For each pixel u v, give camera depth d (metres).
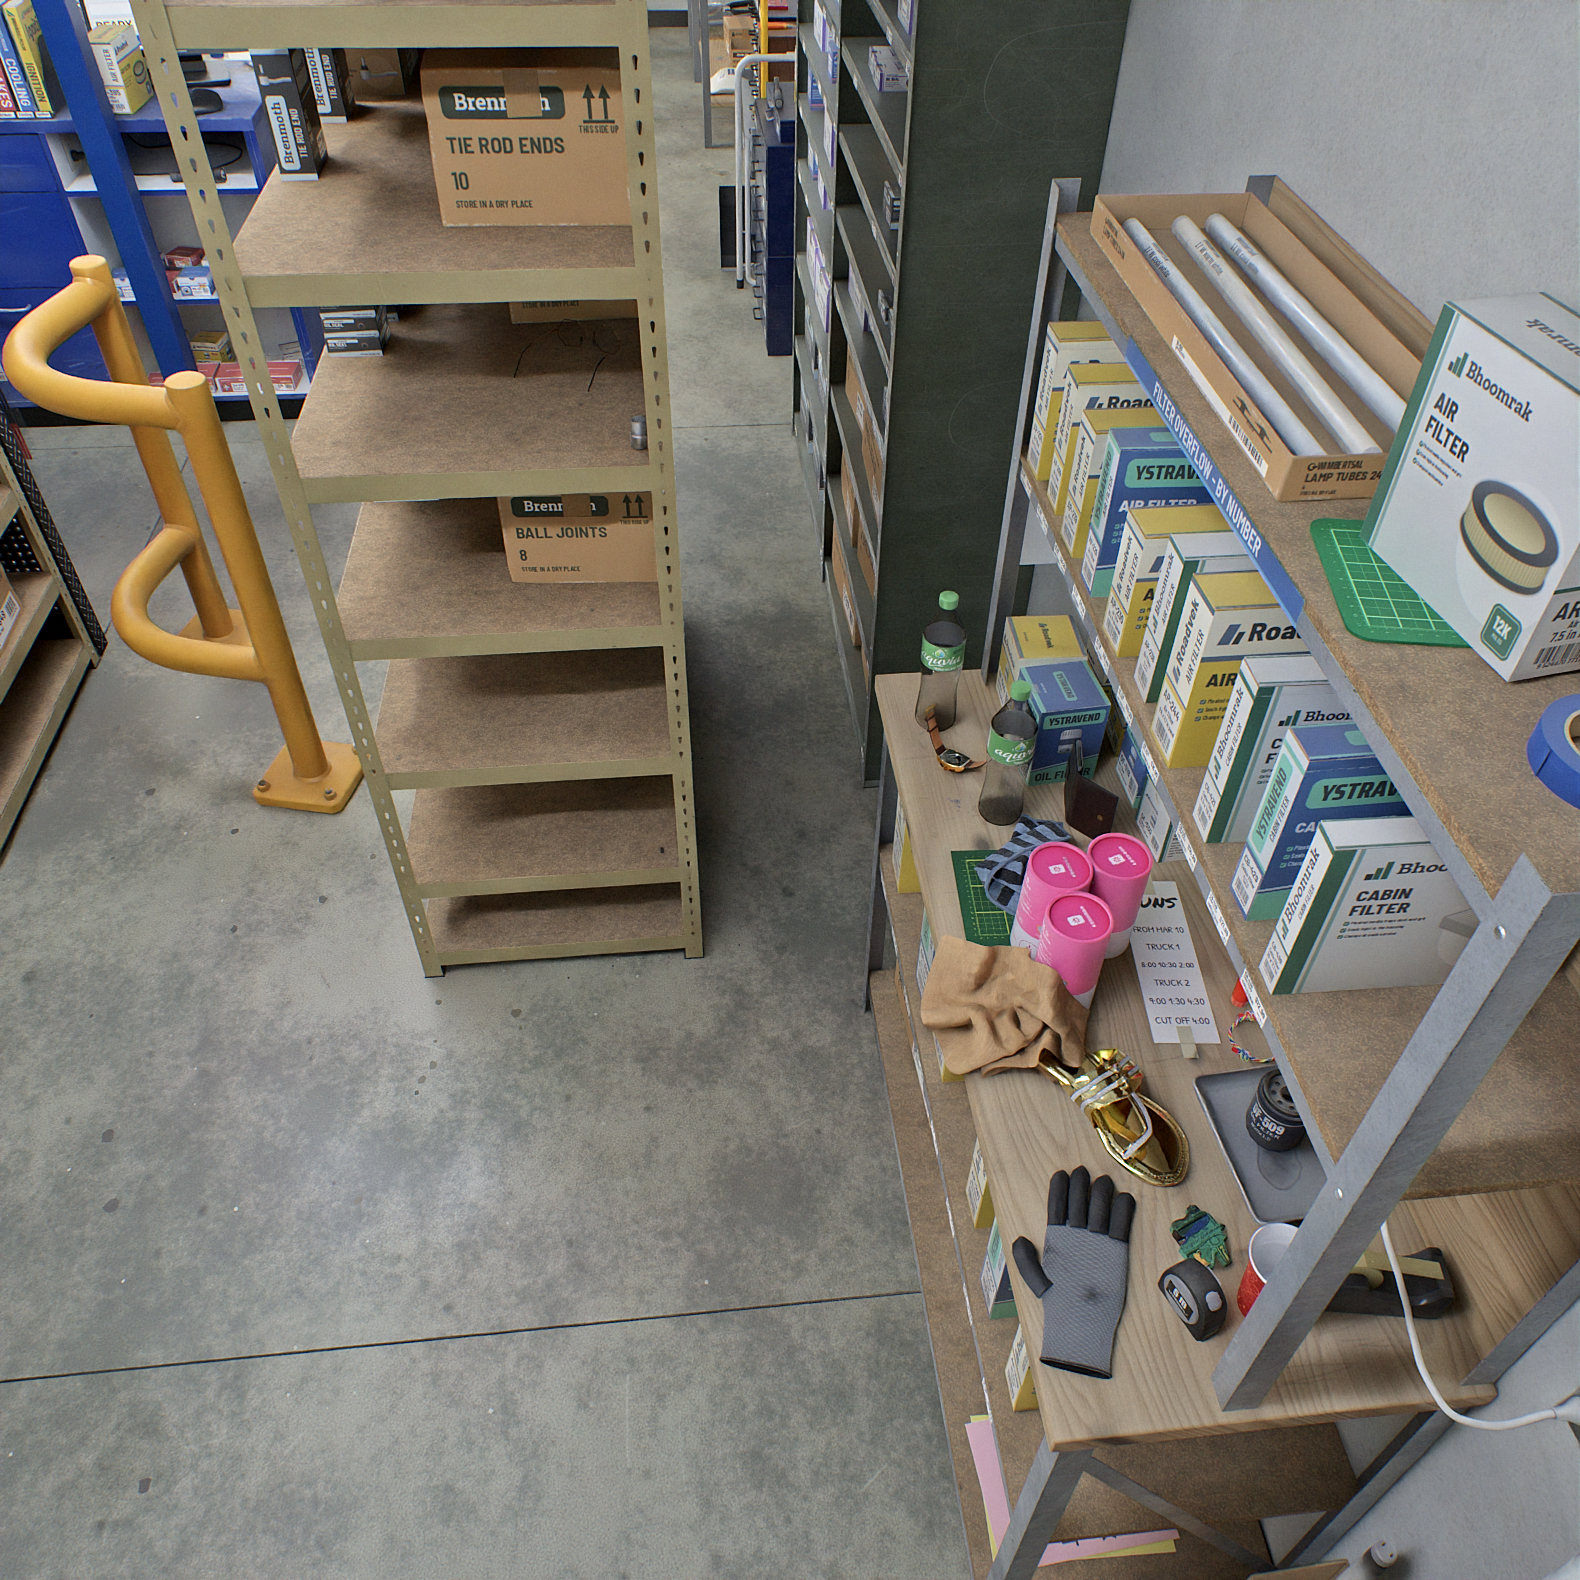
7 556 3.406
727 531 4.126
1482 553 0.965
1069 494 1.662
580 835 2.720
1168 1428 1.304
